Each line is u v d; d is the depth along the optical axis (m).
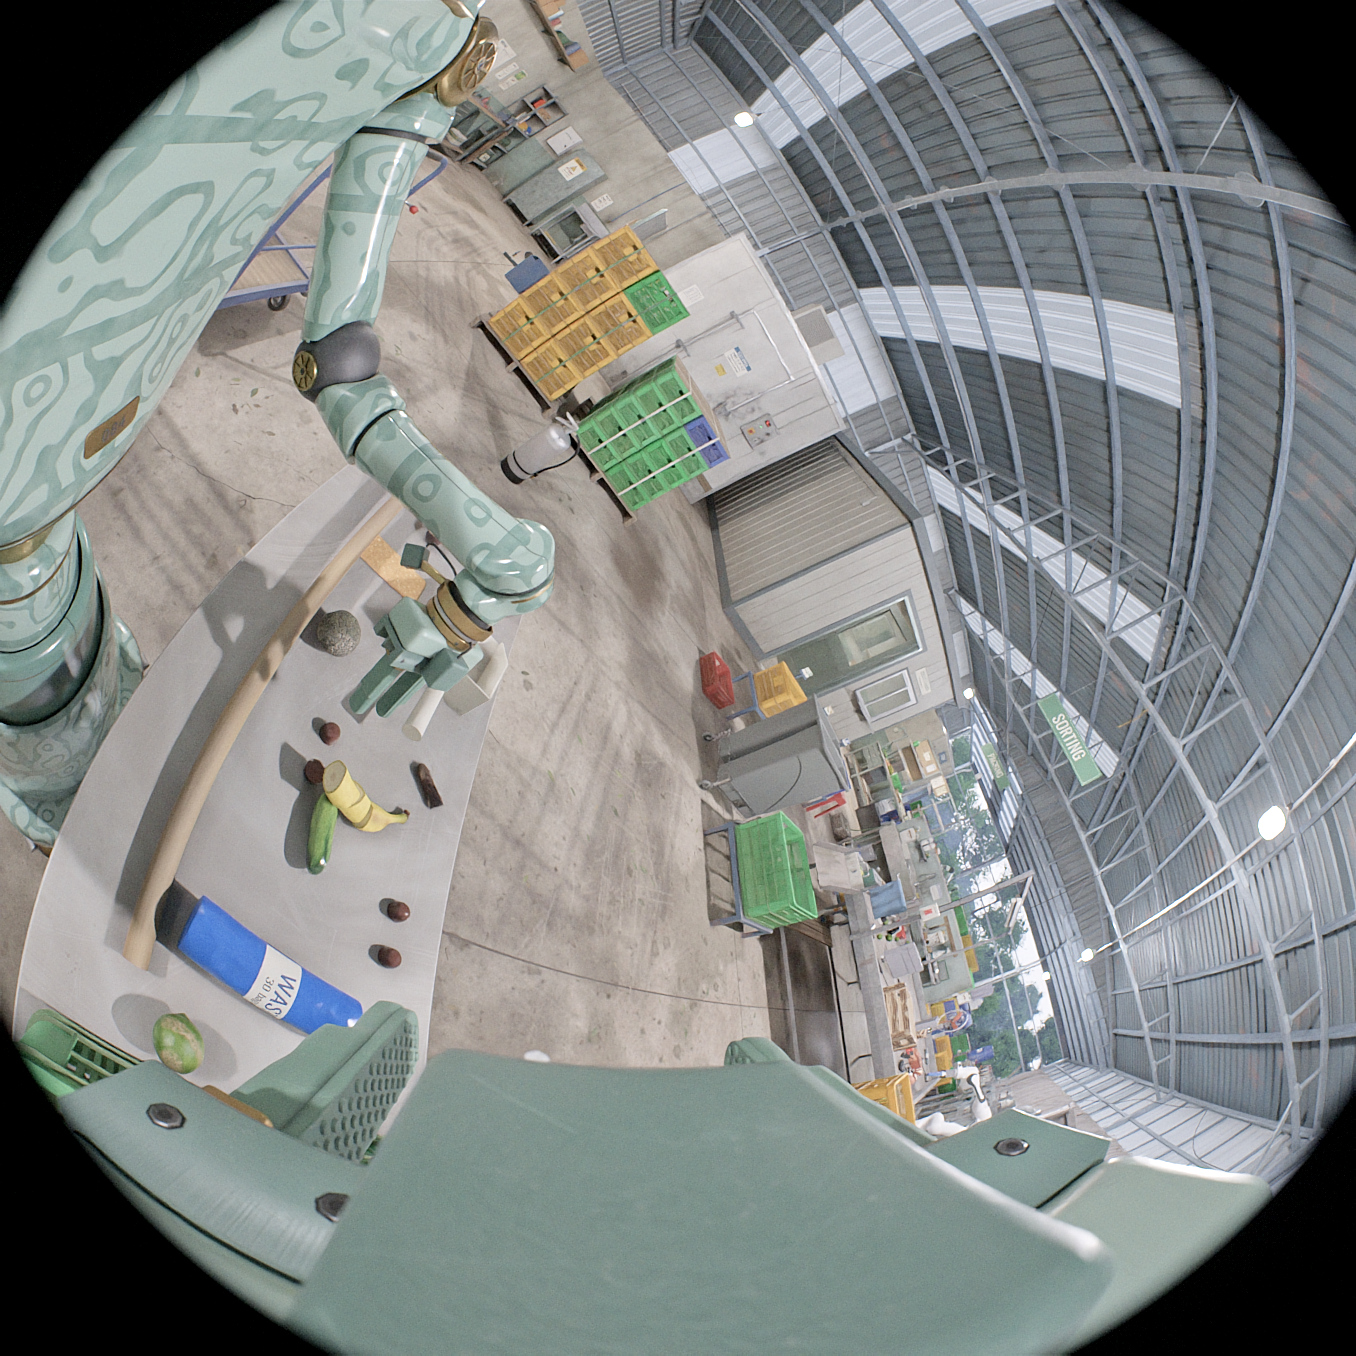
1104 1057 5.772
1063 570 6.301
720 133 4.420
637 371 5.225
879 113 2.689
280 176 0.099
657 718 3.035
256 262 0.783
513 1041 1.110
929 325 5.642
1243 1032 1.564
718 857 2.970
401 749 0.560
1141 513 3.897
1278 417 1.277
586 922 1.691
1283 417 1.224
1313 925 1.028
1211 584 3.051
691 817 2.881
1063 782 9.977
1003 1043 13.065
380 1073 0.056
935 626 6.054
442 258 2.532
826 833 6.035
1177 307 1.750
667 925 2.150
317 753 0.438
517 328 2.707
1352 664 1.033
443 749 0.629
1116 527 4.396
